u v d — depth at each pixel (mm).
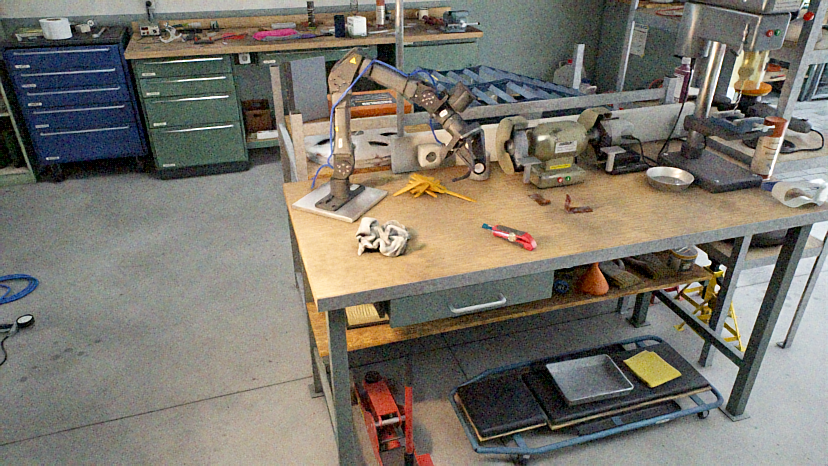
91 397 2384
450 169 2101
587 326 2768
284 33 4057
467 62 4438
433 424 2251
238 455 2131
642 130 2300
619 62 5183
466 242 1651
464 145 1714
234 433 2218
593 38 5391
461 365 2536
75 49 3805
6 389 2428
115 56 3888
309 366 2533
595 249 1618
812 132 2355
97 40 3822
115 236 3522
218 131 4130
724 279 2344
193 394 2394
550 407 2180
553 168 1958
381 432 2129
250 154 4659
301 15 4535
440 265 1546
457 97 1698
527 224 1742
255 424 2255
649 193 1924
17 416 2302
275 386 2430
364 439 2190
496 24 5056
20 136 4027
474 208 1834
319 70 2507
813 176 4256
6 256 3328
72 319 2827
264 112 4460
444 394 2387
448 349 2626
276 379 2465
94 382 2458
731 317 2826
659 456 2125
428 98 1686
